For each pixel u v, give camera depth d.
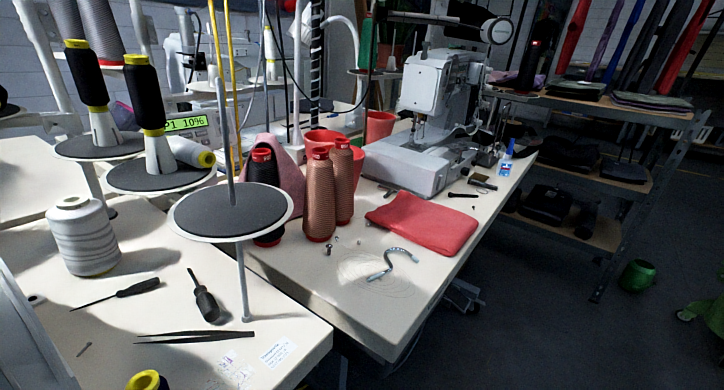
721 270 1.395
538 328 1.422
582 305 1.572
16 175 0.709
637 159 3.742
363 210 0.698
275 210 0.344
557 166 1.516
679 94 2.307
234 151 0.868
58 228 0.420
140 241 0.546
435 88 0.742
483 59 0.944
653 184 1.311
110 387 0.339
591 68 2.393
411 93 0.780
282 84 0.843
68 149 0.437
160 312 0.423
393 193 0.772
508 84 1.629
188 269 0.492
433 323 1.399
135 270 0.486
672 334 1.467
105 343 0.381
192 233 0.299
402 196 0.732
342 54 3.246
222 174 0.796
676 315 1.552
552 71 4.760
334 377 0.913
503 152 1.125
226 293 0.461
